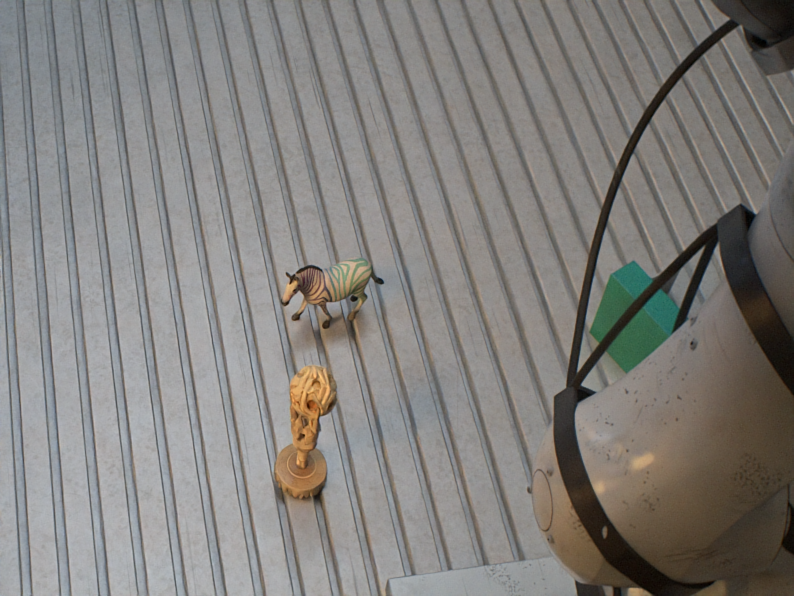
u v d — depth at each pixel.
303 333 1.246
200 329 1.250
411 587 1.076
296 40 1.478
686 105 1.418
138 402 1.204
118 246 1.309
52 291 1.278
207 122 1.423
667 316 1.149
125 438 1.197
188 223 1.325
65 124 1.406
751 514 0.666
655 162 1.369
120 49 1.472
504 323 1.250
